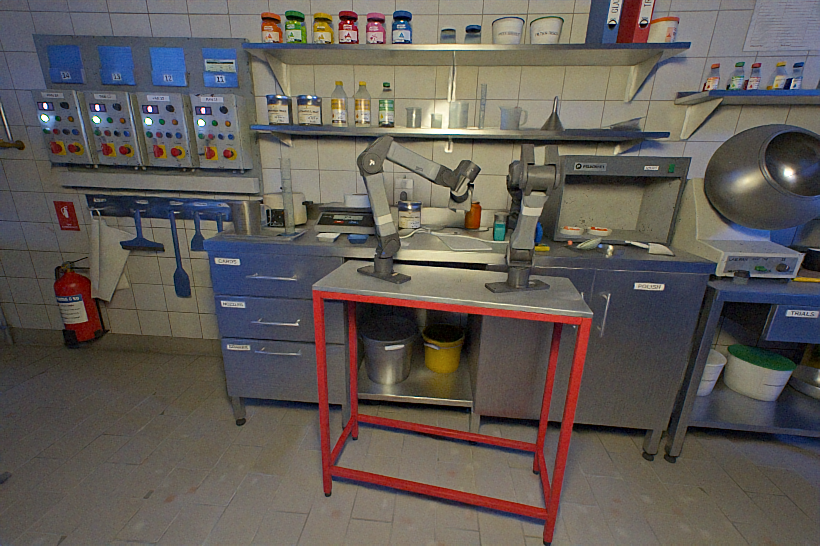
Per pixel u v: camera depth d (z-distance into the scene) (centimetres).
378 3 164.9
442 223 189.8
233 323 151.3
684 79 163.5
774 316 131.4
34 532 121.3
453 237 157.2
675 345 137.7
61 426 167.0
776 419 151.1
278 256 140.9
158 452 153.3
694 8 155.8
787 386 174.3
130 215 204.5
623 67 164.1
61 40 178.4
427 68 170.7
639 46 140.1
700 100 155.3
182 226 204.3
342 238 151.0
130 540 119.0
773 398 162.1
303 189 192.4
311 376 155.7
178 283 207.0
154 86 180.8
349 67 173.5
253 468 146.2
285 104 165.5
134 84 179.5
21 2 177.9
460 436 149.3
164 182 188.5
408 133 156.4
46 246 215.2
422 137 179.9
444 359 176.0
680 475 148.9
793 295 128.1
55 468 145.1
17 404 181.0
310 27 170.0
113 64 179.3
